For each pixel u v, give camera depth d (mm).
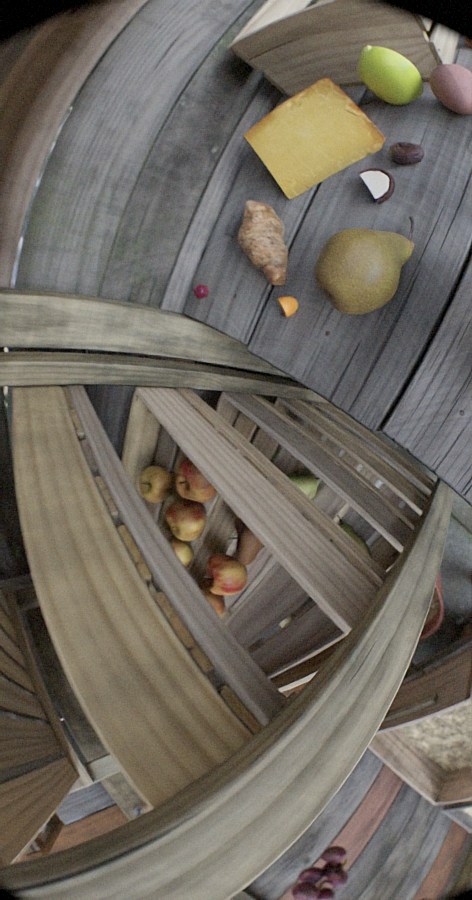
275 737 82
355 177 188
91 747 362
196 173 293
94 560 161
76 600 134
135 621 140
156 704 104
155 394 408
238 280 343
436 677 469
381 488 574
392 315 211
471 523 760
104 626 129
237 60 126
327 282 188
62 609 125
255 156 270
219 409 564
